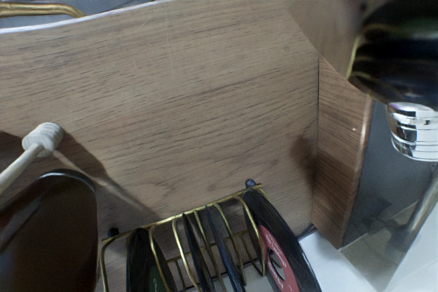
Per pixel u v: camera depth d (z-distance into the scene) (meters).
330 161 0.250
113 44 0.155
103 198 0.210
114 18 0.147
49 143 0.146
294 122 0.255
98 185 0.202
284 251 0.174
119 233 0.237
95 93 0.165
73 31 0.141
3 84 0.141
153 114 0.191
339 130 0.218
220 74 0.197
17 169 0.115
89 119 0.172
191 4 0.161
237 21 0.180
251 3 0.176
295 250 0.150
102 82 0.164
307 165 0.299
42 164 0.173
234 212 0.288
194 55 0.181
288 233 0.154
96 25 0.145
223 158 0.241
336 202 0.263
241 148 0.244
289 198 0.319
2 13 0.195
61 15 0.548
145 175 0.216
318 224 0.327
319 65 0.213
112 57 0.158
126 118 0.184
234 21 0.179
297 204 0.334
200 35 0.175
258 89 0.218
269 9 0.184
